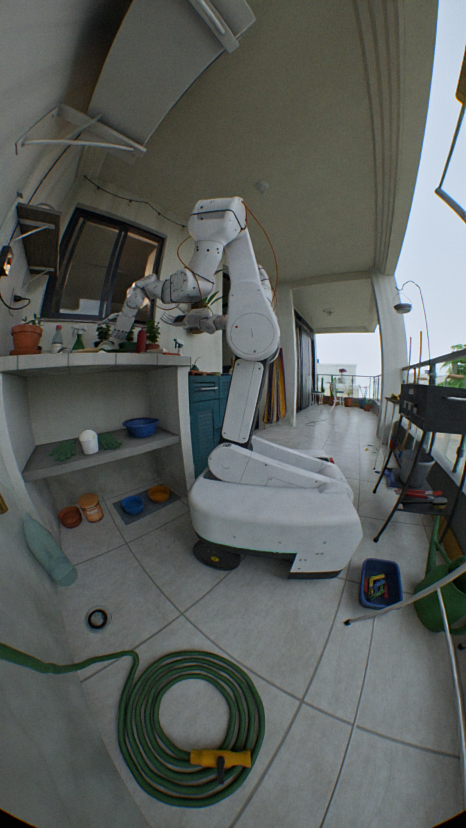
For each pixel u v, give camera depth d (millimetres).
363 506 728
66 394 673
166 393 949
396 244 787
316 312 3493
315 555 348
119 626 171
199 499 455
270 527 370
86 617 152
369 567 345
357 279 1662
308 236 1223
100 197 438
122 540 542
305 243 1351
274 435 2235
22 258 223
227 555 440
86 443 546
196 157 401
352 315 3247
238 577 439
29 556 166
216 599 341
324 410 3957
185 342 1326
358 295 2281
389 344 1537
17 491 256
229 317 475
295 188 648
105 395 873
